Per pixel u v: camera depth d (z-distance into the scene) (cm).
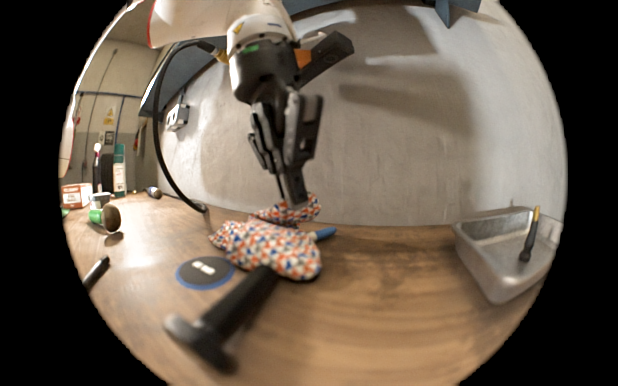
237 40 11.3
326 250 16.3
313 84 26.0
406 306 6.6
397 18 18.3
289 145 12.7
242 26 10.8
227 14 10.0
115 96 76.7
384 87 21.5
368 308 7.3
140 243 10.9
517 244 5.3
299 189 15.6
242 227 13.1
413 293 7.6
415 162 20.6
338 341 5.0
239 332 5.1
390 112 21.6
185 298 6.4
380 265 12.2
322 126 25.8
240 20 10.6
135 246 9.7
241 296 6.5
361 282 10.2
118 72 64.2
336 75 24.4
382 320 6.0
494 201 14.5
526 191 10.0
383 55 20.9
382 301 7.7
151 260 8.9
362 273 11.4
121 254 6.8
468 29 11.4
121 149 33.6
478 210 16.1
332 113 25.0
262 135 16.0
